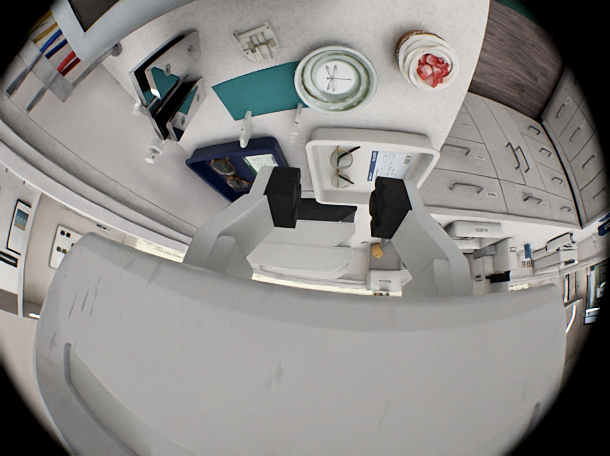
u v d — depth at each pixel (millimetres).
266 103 243
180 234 375
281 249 489
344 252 443
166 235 336
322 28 130
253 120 280
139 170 272
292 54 167
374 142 235
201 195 450
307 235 484
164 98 169
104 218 200
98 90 149
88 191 173
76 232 1110
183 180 386
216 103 248
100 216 193
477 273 641
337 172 370
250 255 506
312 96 208
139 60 152
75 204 150
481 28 50
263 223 66
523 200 368
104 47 51
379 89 189
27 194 803
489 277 541
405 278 869
